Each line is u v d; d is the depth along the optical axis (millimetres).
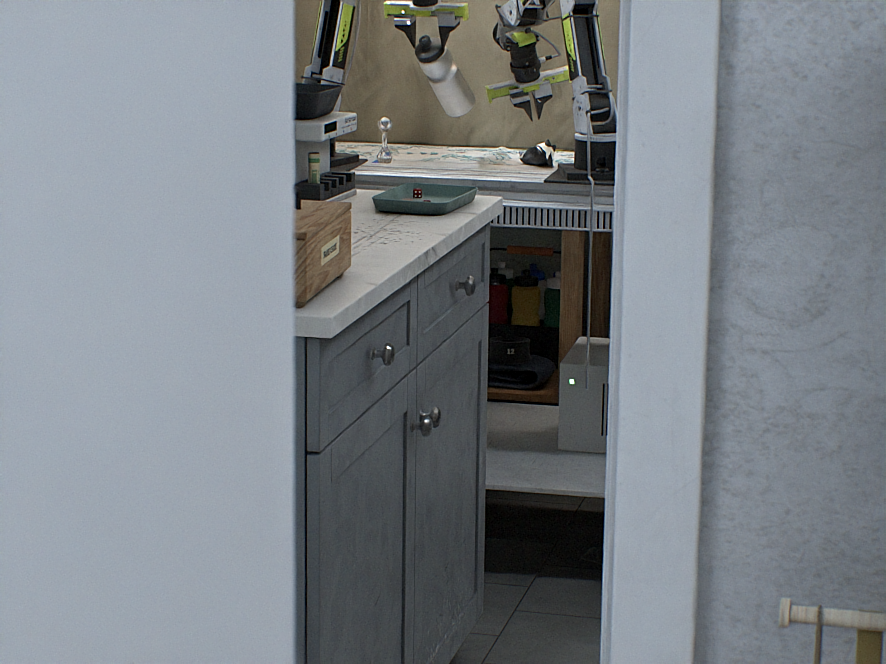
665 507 1450
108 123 469
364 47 5133
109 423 481
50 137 441
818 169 1391
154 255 500
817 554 1444
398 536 3452
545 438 4868
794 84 1384
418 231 3573
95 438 474
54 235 446
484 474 4045
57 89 443
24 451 439
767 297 1416
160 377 509
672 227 1409
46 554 453
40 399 445
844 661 1455
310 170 3797
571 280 5219
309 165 3796
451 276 3701
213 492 550
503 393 5323
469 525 3972
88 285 465
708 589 1467
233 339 557
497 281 5574
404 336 3407
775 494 1443
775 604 1458
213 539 553
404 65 5133
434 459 3664
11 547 436
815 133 1387
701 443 1436
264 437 587
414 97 5152
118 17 471
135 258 489
